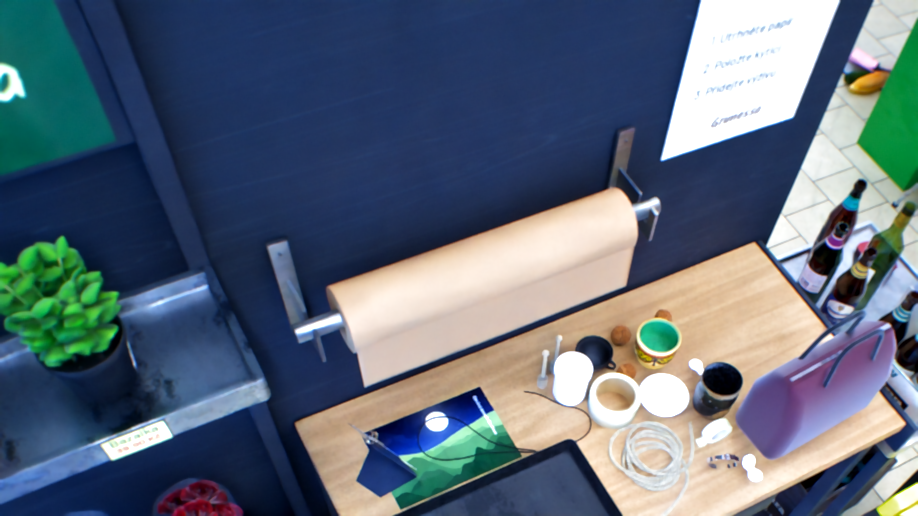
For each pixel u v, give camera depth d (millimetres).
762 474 1600
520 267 1286
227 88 957
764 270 1840
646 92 1315
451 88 1121
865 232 2077
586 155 1367
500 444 1573
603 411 1575
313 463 1551
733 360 1719
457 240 1379
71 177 947
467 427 1587
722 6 1227
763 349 1739
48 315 875
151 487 1514
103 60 837
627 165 1440
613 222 1331
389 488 1511
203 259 1106
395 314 1226
